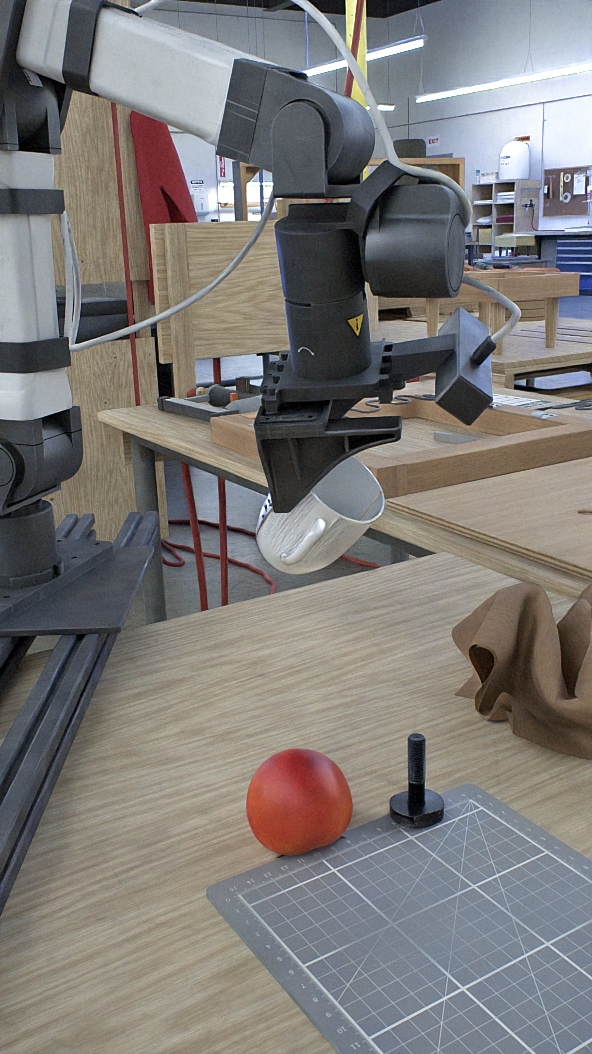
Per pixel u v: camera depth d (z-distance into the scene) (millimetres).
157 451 1783
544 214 15552
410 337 3404
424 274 630
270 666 762
